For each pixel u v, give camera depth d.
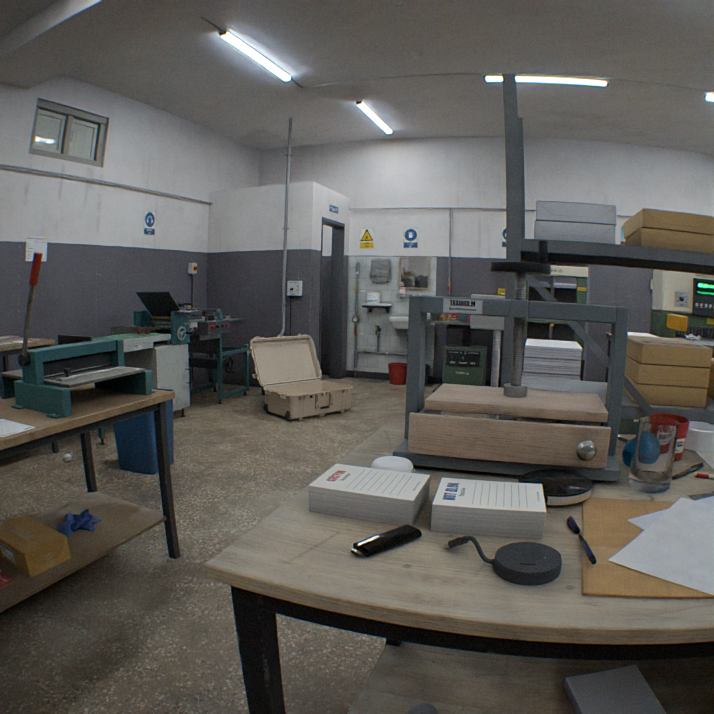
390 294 7.043
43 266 3.970
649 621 0.421
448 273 6.777
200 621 1.718
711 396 1.286
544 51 3.614
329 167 7.095
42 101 3.579
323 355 7.452
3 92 3.099
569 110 4.975
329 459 3.768
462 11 3.109
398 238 6.923
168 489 2.136
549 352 4.356
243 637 0.581
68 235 4.216
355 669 1.513
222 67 4.163
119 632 1.555
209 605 1.836
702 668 1.022
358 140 6.895
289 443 4.127
